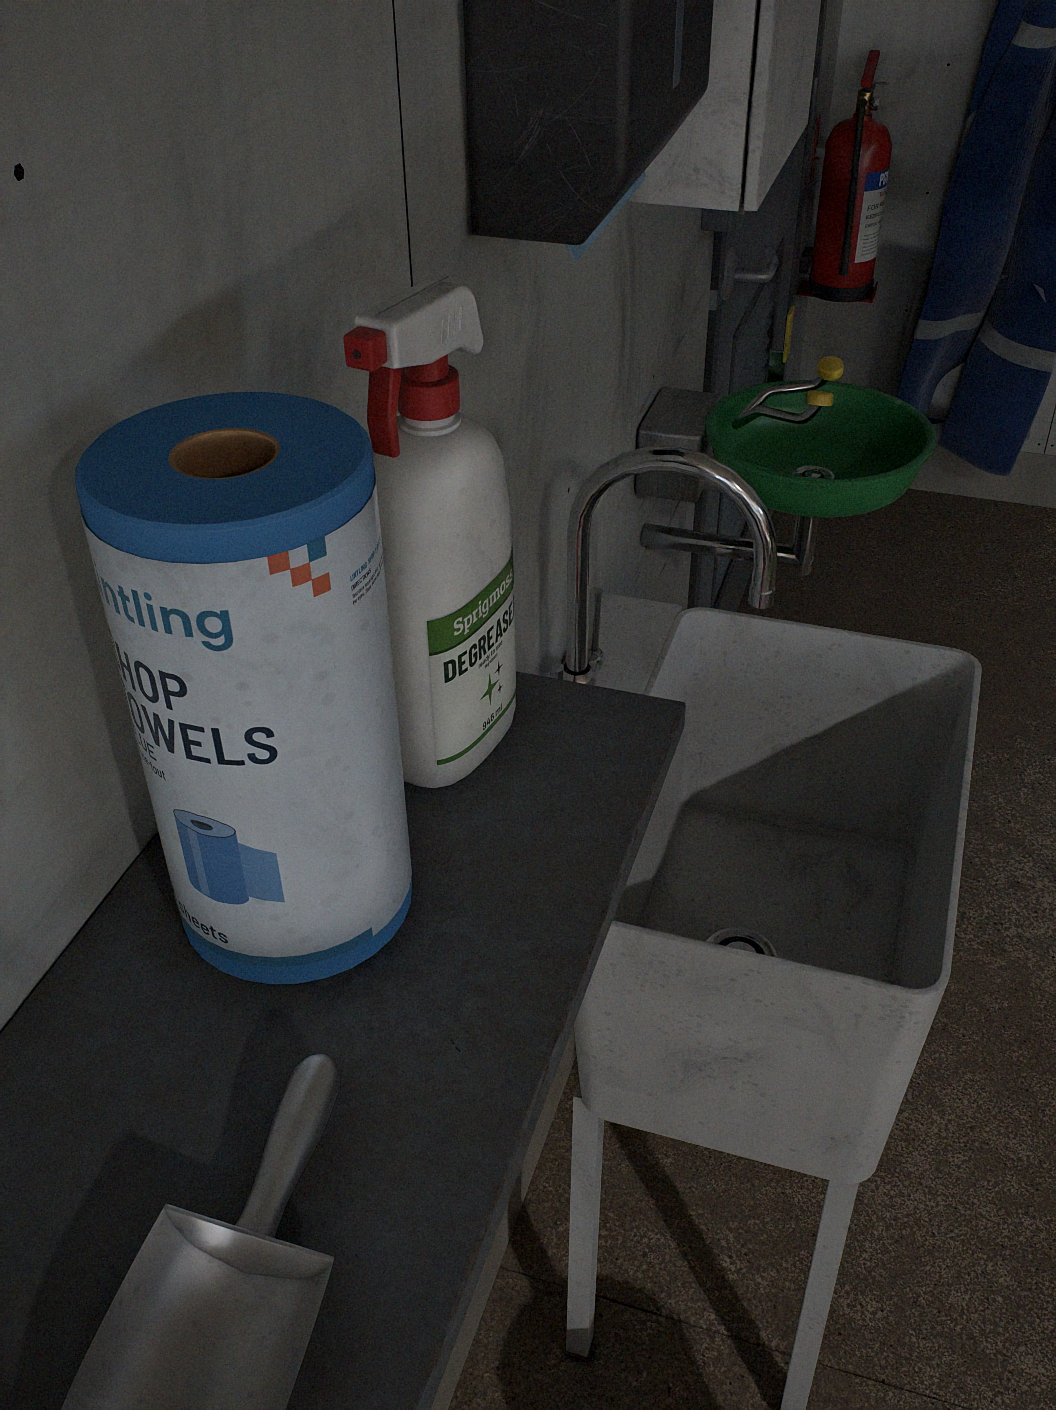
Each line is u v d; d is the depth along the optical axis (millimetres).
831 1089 1340
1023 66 2928
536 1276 1940
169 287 684
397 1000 668
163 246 672
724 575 2928
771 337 2927
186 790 604
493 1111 617
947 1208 2012
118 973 685
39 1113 619
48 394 607
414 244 974
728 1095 1401
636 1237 1982
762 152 1436
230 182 721
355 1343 533
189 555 522
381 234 916
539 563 1457
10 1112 620
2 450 584
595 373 1540
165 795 619
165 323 686
